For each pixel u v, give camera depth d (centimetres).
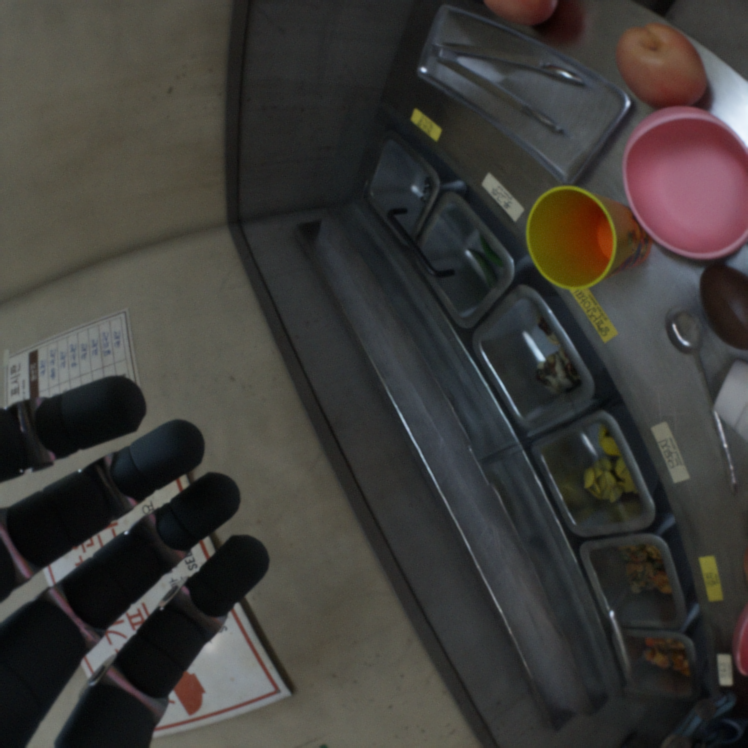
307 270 69.1
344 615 45.9
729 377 17.8
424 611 48.3
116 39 23.6
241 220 70.5
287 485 52.1
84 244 52.6
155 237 62.2
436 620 48.0
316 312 65.4
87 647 5.1
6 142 25.5
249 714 35.9
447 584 50.9
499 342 52.6
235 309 61.9
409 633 46.6
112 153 40.5
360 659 43.4
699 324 21.7
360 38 40.1
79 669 31.0
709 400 22.0
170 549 8.3
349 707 39.6
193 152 49.5
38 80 21.3
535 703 43.7
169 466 7.9
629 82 14.4
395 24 38.7
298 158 61.7
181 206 59.1
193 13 25.9
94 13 17.8
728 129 9.8
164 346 55.7
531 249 25.1
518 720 41.8
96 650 33.0
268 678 38.6
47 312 51.7
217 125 46.9
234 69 37.8
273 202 70.1
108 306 55.7
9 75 17.1
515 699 43.7
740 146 10.4
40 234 43.9
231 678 37.3
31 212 39.0
